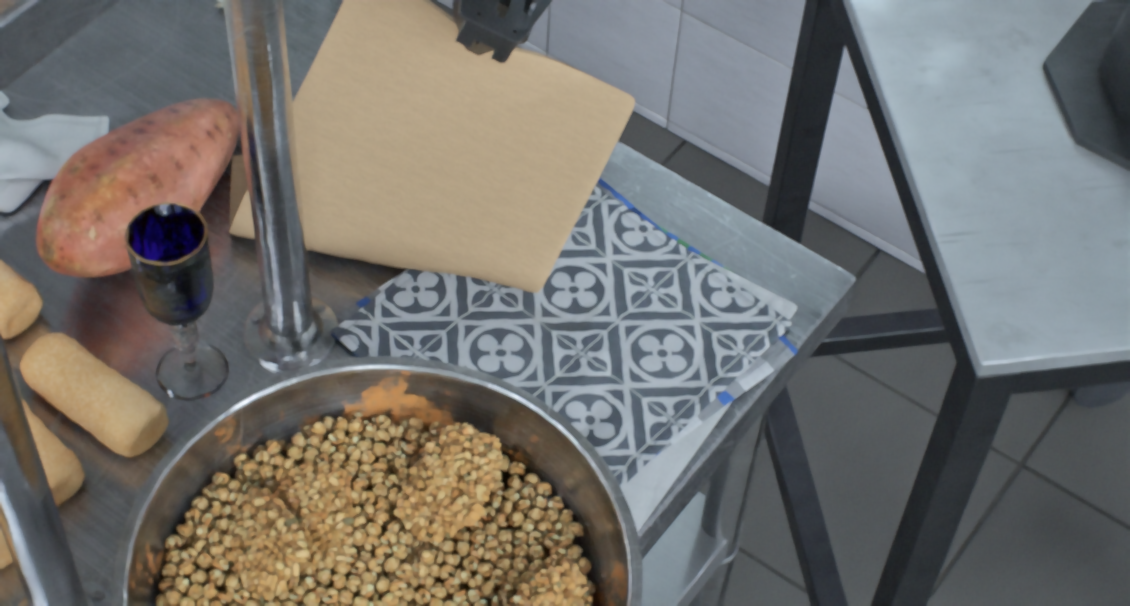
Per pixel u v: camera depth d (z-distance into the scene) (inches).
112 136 50.61
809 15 66.51
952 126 58.27
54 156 53.58
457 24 48.76
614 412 49.54
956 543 85.27
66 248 48.50
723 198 97.21
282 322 49.47
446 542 44.14
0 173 52.54
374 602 42.89
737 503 60.58
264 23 41.06
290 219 46.36
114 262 49.71
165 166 50.29
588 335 51.03
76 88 55.97
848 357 91.36
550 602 42.20
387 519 44.36
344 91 51.26
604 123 51.30
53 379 48.10
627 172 54.90
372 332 50.79
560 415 44.87
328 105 51.25
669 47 95.55
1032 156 57.65
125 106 55.62
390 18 50.69
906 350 91.78
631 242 53.08
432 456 44.44
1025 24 61.19
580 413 49.47
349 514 44.19
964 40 60.61
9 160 52.93
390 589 43.12
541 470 45.69
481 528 44.65
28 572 42.05
